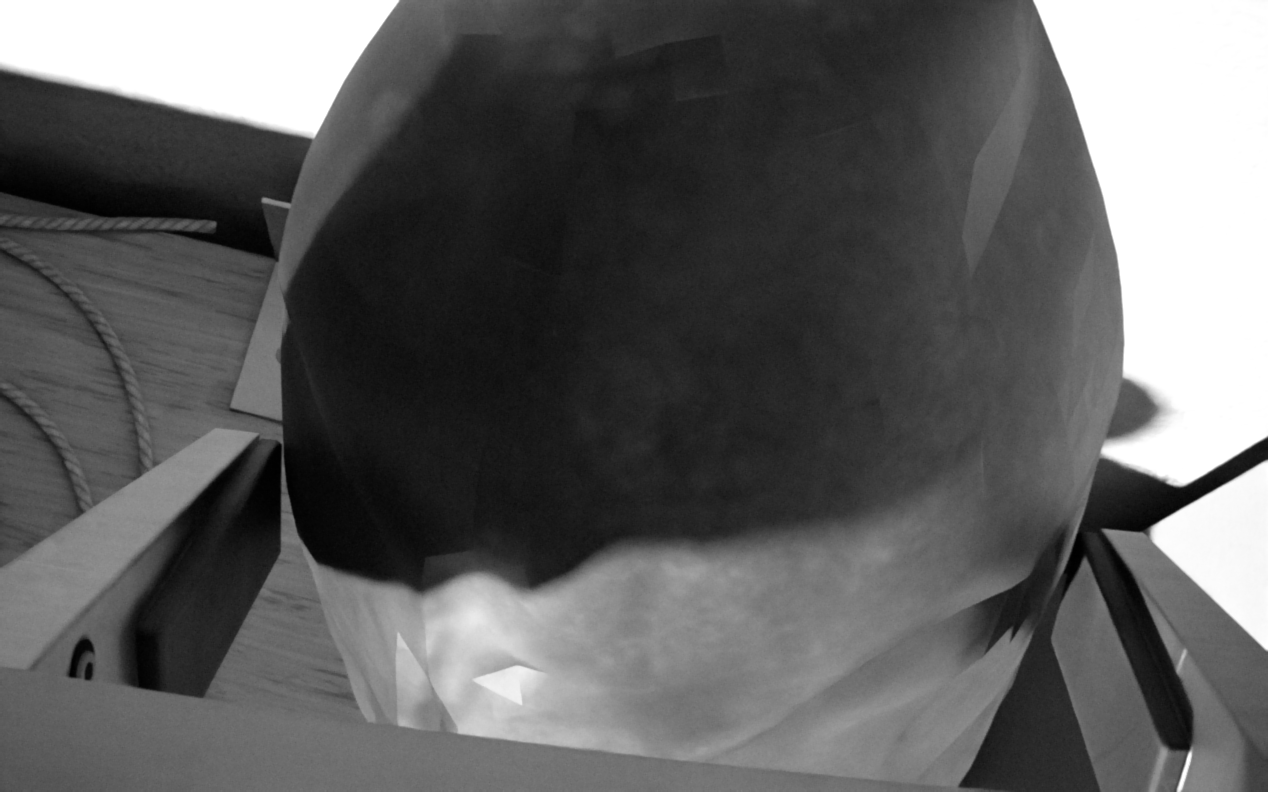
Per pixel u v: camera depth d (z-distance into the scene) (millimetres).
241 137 439
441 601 105
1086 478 127
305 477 124
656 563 96
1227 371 439
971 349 93
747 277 87
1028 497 103
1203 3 285
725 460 91
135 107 434
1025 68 99
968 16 90
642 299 86
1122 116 330
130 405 454
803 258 87
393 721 126
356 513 113
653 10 85
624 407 89
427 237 95
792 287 87
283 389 126
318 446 119
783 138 85
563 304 87
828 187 86
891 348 90
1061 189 104
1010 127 97
